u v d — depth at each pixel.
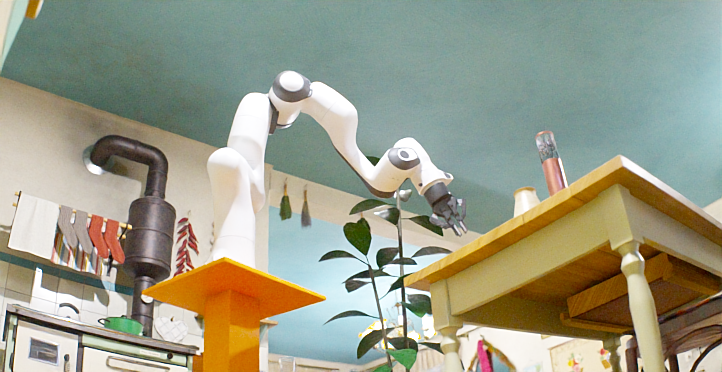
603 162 4.209
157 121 3.493
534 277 1.267
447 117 3.648
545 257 1.255
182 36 2.902
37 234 2.446
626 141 3.977
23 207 2.457
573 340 6.005
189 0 2.696
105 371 2.021
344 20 2.904
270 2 2.763
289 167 4.030
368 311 6.702
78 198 3.027
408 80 3.331
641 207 1.194
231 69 3.155
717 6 2.786
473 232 5.056
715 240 1.484
